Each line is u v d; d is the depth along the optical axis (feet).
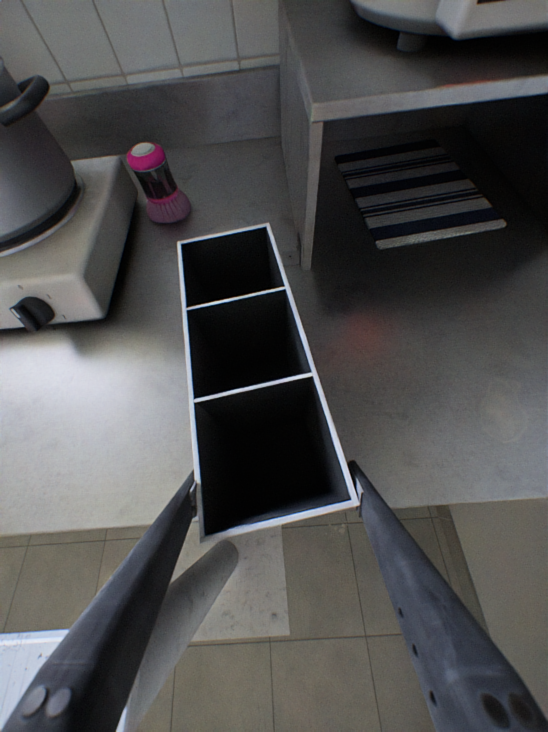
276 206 1.328
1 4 1.159
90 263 0.973
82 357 1.013
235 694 2.630
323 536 3.155
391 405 0.846
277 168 1.474
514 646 2.231
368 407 0.849
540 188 1.138
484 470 0.747
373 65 0.679
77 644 0.218
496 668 0.196
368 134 1.534
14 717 0.182
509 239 1.120
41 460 0.850
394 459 0.776
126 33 1.257
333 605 2.873
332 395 0.875
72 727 0.180
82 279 0.929
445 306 0.996
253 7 1.214
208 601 1.972
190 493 0.401
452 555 2.942
